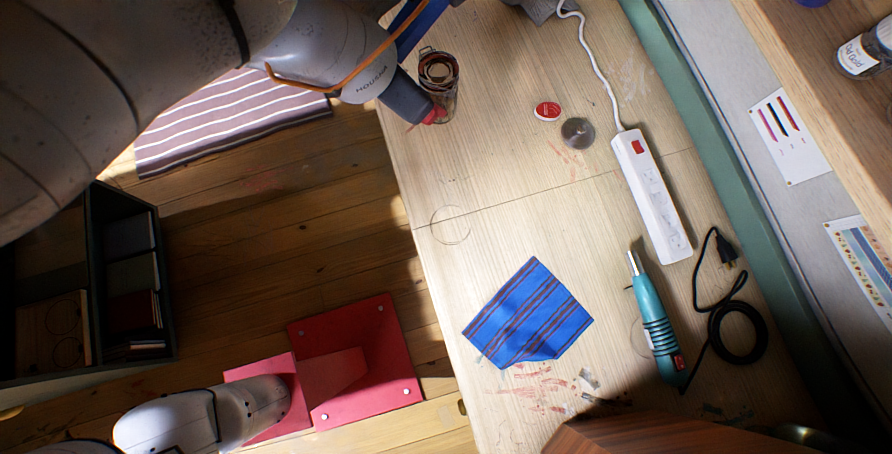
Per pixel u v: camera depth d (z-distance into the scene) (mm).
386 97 378
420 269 1608
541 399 652
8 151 109
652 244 721
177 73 157
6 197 112
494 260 711
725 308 680
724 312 682
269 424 600
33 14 116
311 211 1662
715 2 642
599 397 653
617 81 807
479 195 740
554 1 833
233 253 1613
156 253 1487
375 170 1710
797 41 365
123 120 141
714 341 668
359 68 284
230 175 1699
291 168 1709
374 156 1726
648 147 770
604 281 703
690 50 729
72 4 124
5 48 110
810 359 634
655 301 639
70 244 1127
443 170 751
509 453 630
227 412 483
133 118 146
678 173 757
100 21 128
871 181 329
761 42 383
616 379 661
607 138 773
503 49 821
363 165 1715
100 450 249
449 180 747
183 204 1664
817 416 646
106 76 130
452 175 749
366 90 330
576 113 786
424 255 712
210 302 1562
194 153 1713
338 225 1648
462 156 759
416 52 816
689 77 734
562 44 828
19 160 112
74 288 1092
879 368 560
